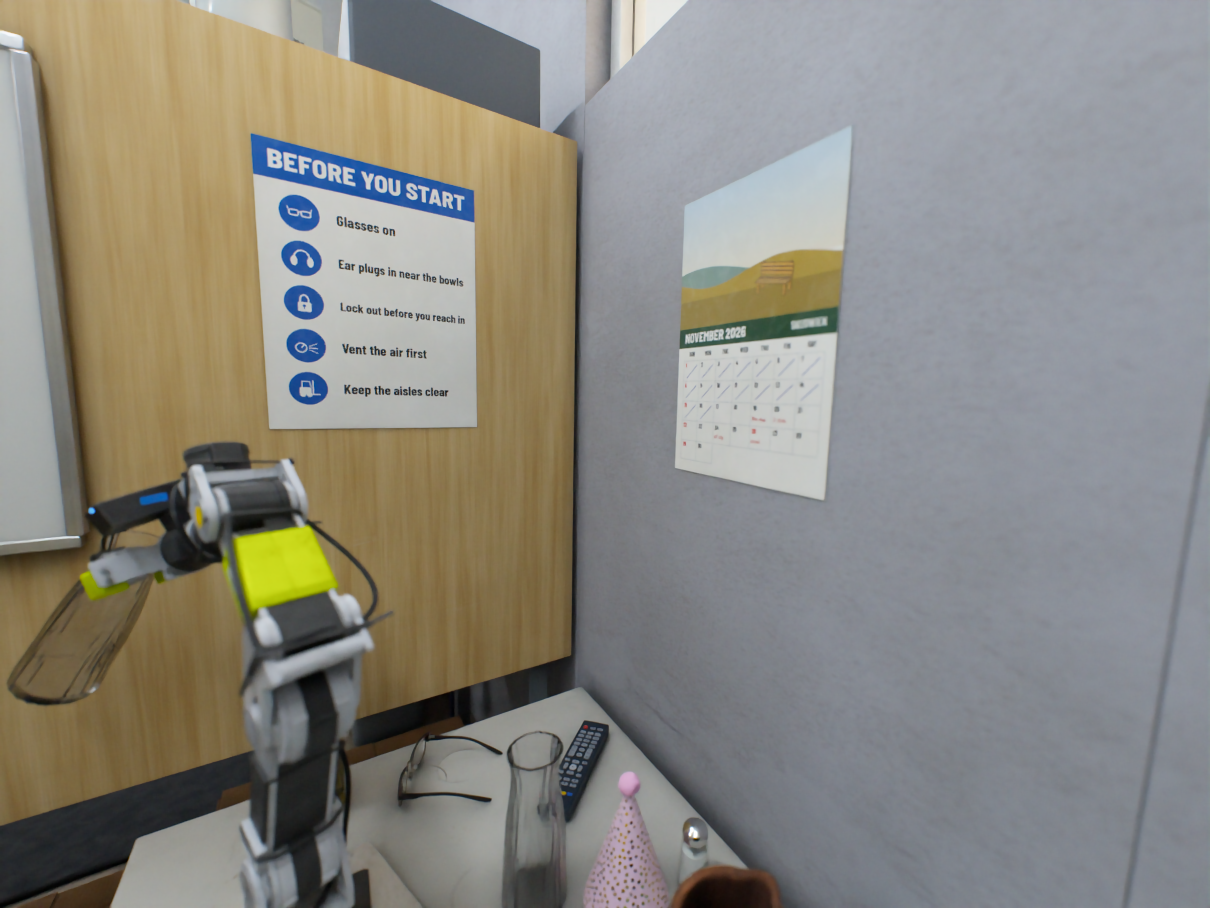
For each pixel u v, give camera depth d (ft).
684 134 2.423
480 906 1.999
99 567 1.620
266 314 2.453
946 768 1.529
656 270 2.664
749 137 2.078
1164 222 1.093
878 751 1.715
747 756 2.251
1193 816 1.096
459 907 1.993
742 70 2.094
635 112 2.761
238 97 2.307
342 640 1.429
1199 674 1.079
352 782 2.610
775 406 2.019
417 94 2.714
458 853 2.226
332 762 1.606
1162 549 1.118
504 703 5.254
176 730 2.449
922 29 1.492
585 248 3.316
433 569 3.058
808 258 1.857
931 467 1.527
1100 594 1.210
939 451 1.505
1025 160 1.296
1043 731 1.318
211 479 1.609
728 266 2.206
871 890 1.761
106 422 2.188
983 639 1.428
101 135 2.082
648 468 2.810
